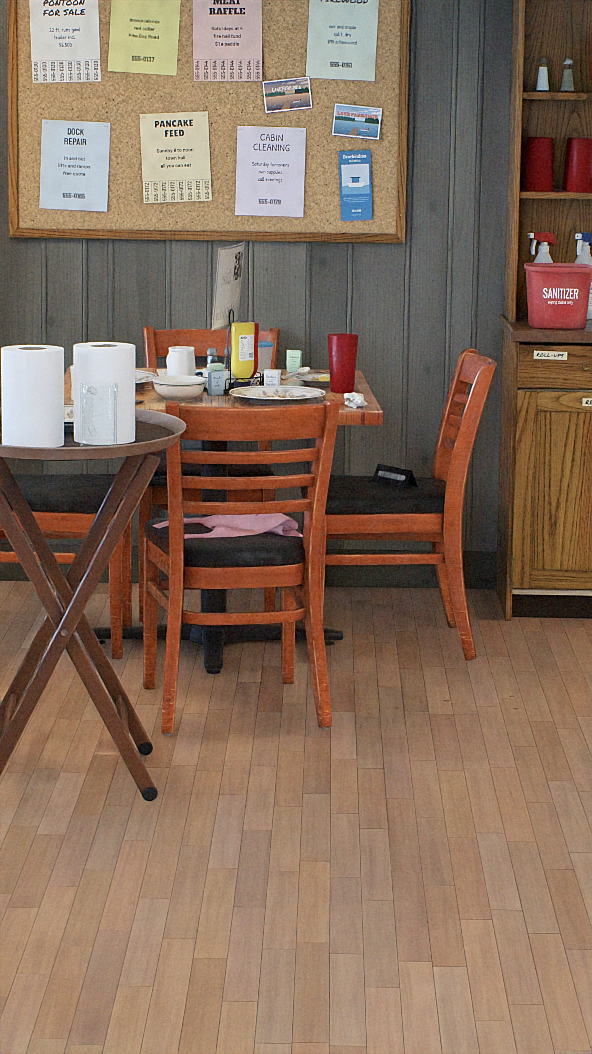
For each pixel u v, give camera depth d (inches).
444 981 169.22
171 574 230.39
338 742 229.97
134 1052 156.07
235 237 291.92
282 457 227.55
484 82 288.72
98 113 289.69
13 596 292.19
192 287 293.99
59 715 238.20
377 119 289.11
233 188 291.15
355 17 286.93
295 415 225.75
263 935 177.90
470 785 216.52
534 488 278.97
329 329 294.70
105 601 290.16
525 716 240.33
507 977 170.13
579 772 221.05
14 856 194.99
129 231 291.98
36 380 202.26
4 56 289.03
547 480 278.76
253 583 231.56
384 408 296.45
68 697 245.15
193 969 170.83
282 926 179.79
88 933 177.70
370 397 257.46
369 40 287.44
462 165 290.66
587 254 287.80
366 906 184.41
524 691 250.18
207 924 179.98
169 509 228.50
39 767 220.20
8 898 185.00
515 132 279.26
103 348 205.10
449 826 204.52
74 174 290.98
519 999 166.06
